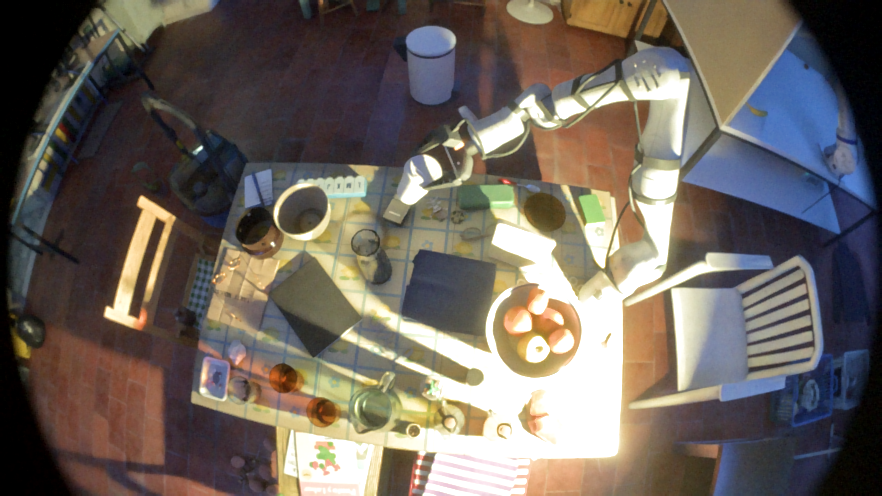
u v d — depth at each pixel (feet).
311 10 8.524
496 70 7.658
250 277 3.528
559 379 3.290
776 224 6.692
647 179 2.125
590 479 5.140
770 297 6.113
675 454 5.212
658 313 6.008
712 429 5.313
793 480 4.742
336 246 3.656
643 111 7.463
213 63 7.937
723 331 4.542
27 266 6.026
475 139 2.756
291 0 8.782
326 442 3.966
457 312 3.446
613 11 7.464
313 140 6.991
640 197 2.233
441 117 7.177
